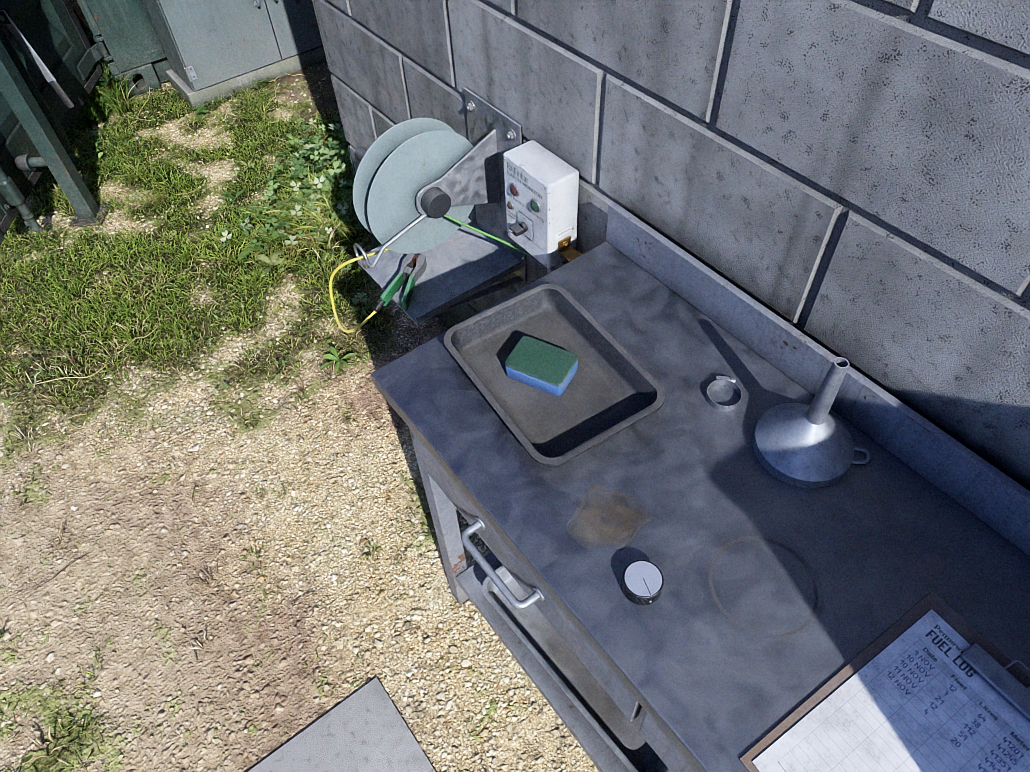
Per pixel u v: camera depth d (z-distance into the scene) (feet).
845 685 2.626
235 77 10.850
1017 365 2.692
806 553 2.970
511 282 5.586
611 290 3.989
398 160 4.575
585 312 3.708
